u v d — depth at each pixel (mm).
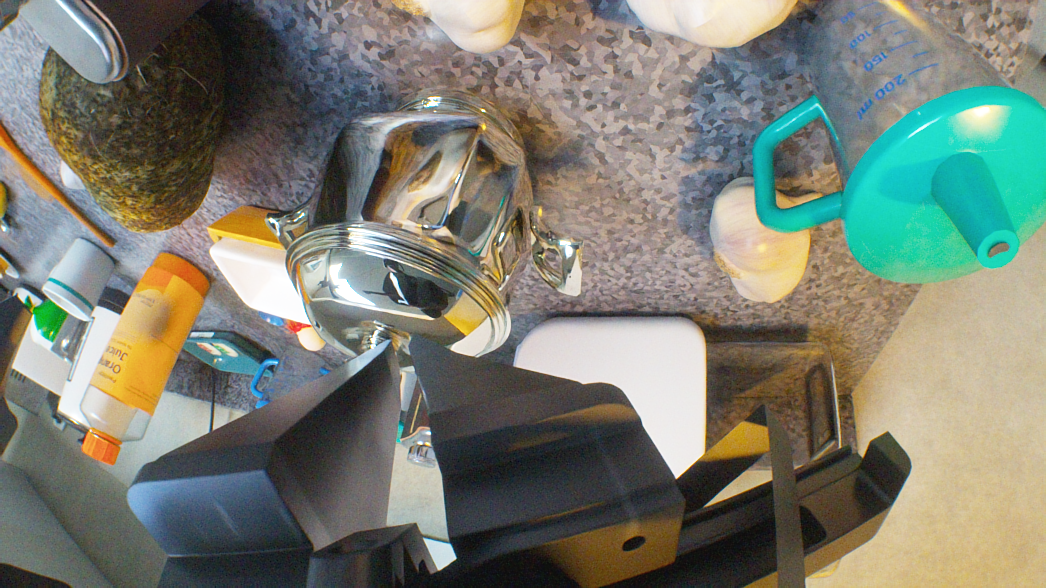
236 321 542
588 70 189
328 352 558
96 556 638
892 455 60
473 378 77
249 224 298
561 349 336
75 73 123
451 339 170
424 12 135
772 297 212
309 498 66
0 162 322
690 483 75
